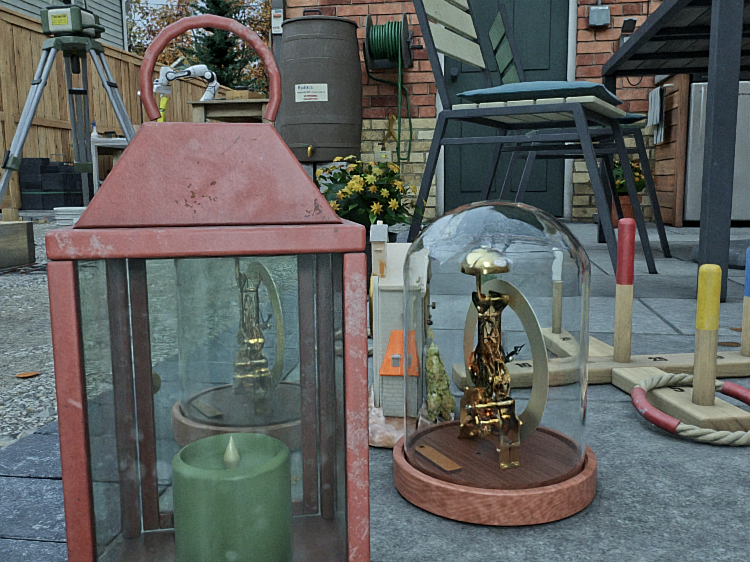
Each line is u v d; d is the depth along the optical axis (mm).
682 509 566
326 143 4303
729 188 1487
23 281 1948
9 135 7160
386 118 4796
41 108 7685
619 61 2608
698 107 3892
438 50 1823
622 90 4532
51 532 538
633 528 536
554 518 542
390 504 579
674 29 2138
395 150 4808
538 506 536
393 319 713
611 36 4498
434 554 500
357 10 4722
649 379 809
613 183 2860
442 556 498
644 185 3929
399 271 720
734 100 1463
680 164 3981
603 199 1590
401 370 696
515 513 534
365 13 4716
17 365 1039
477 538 522
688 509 566
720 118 1471
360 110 4444
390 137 4802
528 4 4628
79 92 3062
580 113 1591
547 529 535
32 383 949
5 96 7096
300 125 4297
